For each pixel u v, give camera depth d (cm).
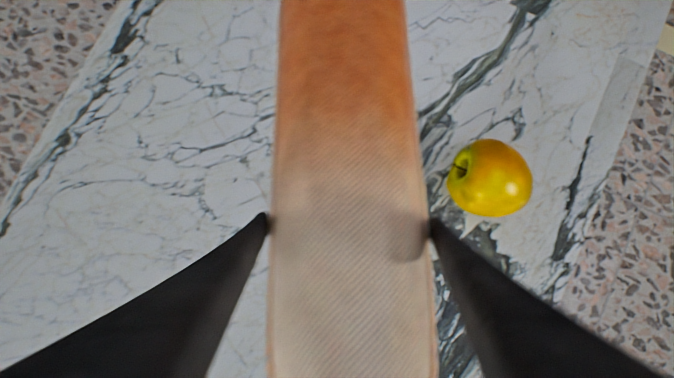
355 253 13.8
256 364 45.4
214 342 9.8
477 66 50.6
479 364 9.7
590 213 48.5
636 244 48.4
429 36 51.0
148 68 49.7
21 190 47.4
